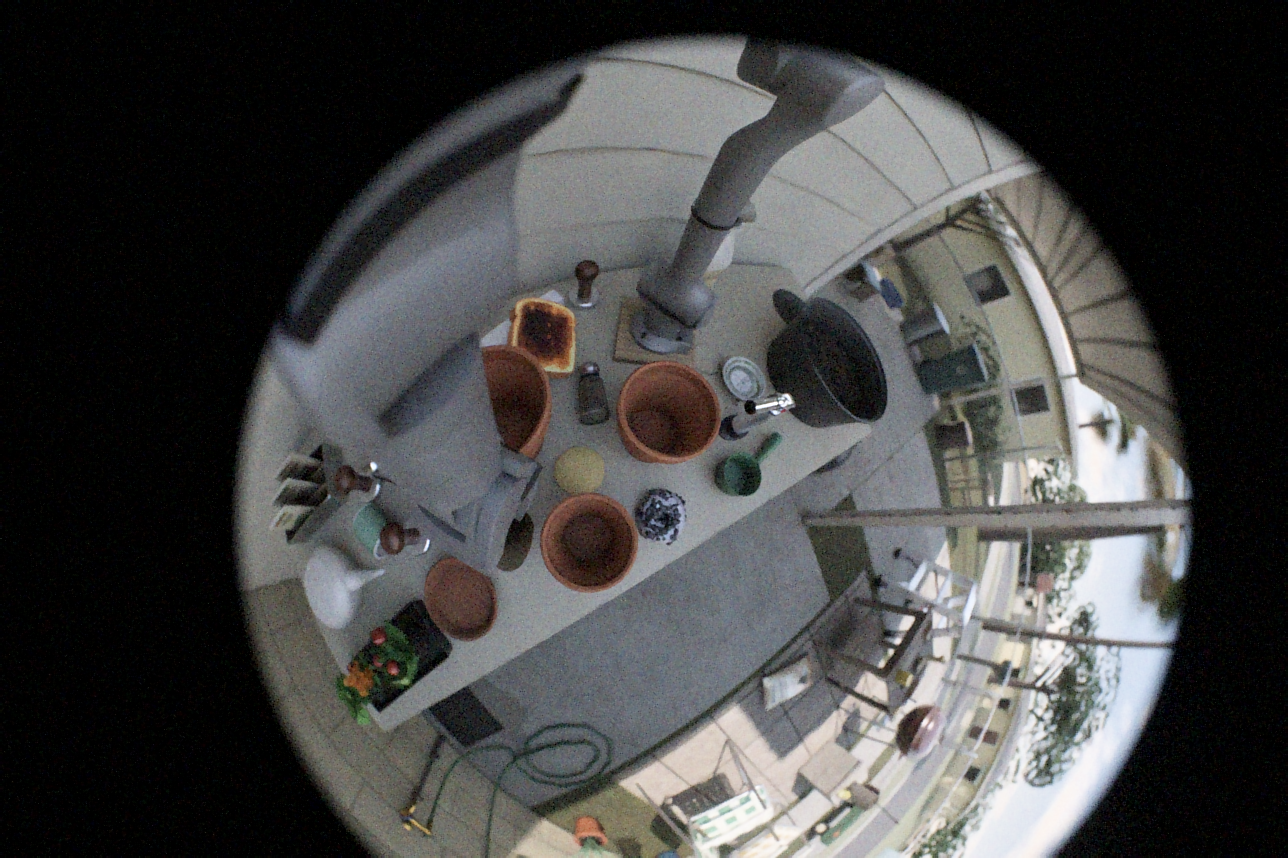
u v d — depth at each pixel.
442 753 0.597
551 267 0.320
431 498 0.088
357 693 0.116
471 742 0.753
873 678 2.090
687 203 0.295
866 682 2.040
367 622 0.198
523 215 0.180
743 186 0.122
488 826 0.428
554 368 0.330
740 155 0.088
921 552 2.471
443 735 0.678
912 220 0.372
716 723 1.362
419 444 0.058
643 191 0.237
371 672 0.141
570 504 0.303
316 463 0.121
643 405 0.400
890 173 0.205
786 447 0.557
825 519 1.476
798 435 0.573
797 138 0.062
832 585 1.764
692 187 0.258
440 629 0.257
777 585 1.544
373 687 0.139
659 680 1.224
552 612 0.359
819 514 1.535
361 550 0.204
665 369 0.331
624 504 0.413
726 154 0.091
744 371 0.503
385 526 0.186
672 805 1.207
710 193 0.135
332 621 0.121
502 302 0.055
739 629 1.429
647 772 1.160
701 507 0.470
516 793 0.801
